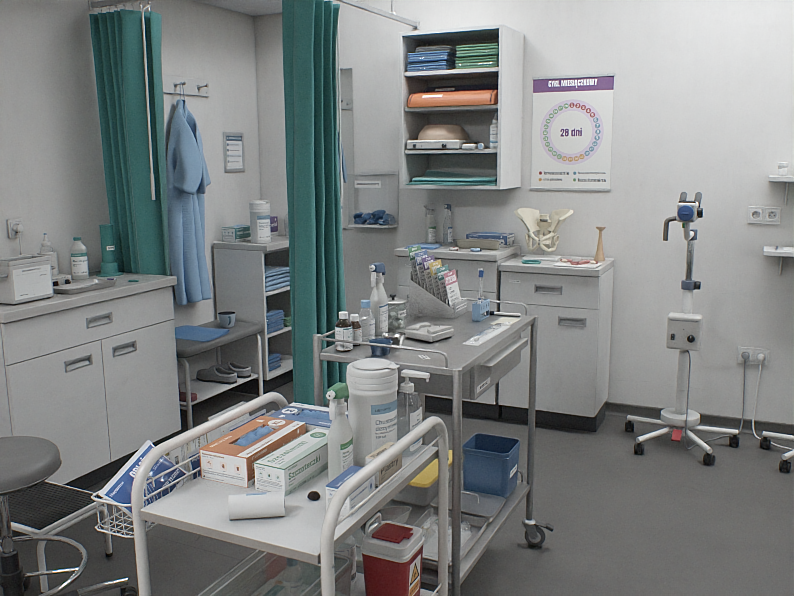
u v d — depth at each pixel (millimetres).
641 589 2500
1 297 2922
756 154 3674
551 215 4071
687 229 3320
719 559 2677
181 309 4357
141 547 1613
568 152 4058
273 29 4712
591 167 4019
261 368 4463
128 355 3372
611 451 3667
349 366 1791
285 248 4601
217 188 4565
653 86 3824
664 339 4006
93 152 3708
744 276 3787
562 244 4157
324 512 1578
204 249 4321
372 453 1694
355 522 1536
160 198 3659
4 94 3251
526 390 3972
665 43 3767
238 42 4640
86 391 3172
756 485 3270
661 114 3830
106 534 2713
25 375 2898
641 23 3799
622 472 3424
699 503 3110
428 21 4275
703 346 3927
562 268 3769
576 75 3970
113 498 1655
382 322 2375
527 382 3962
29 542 2833
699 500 3137
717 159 3753
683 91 3768
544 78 4043
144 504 1682
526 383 3966
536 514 3034
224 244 4497
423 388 2226
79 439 3156
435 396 4196
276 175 4878
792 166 3615
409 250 2664
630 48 3841
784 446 3700
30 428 2935
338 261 3581
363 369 1758
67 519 2543
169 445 1668
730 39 3639
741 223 3753
